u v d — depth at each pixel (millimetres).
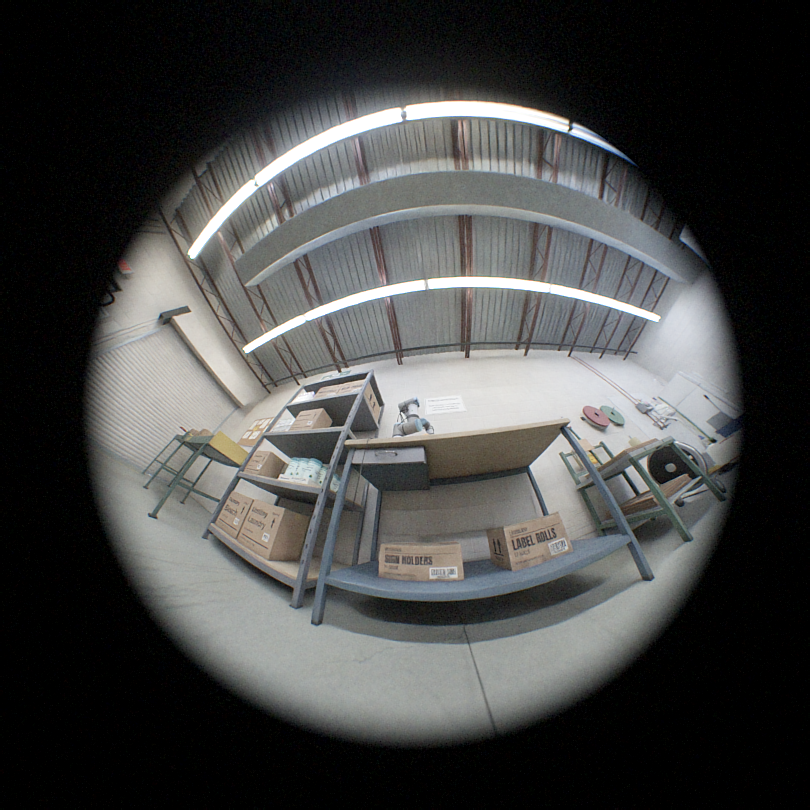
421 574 458
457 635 243
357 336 3015
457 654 165
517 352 2954
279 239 1041
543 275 1599
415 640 233
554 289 1670
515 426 731
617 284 1367
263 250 1077
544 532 470
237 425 2624
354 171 813
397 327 2865
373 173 871
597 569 319
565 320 2356
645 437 865
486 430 749
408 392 2301
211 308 1583
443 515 1030
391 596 324
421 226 1514
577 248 1243
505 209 908
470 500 1077
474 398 1978
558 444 1231
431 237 1653
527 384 2043
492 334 2873
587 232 795
